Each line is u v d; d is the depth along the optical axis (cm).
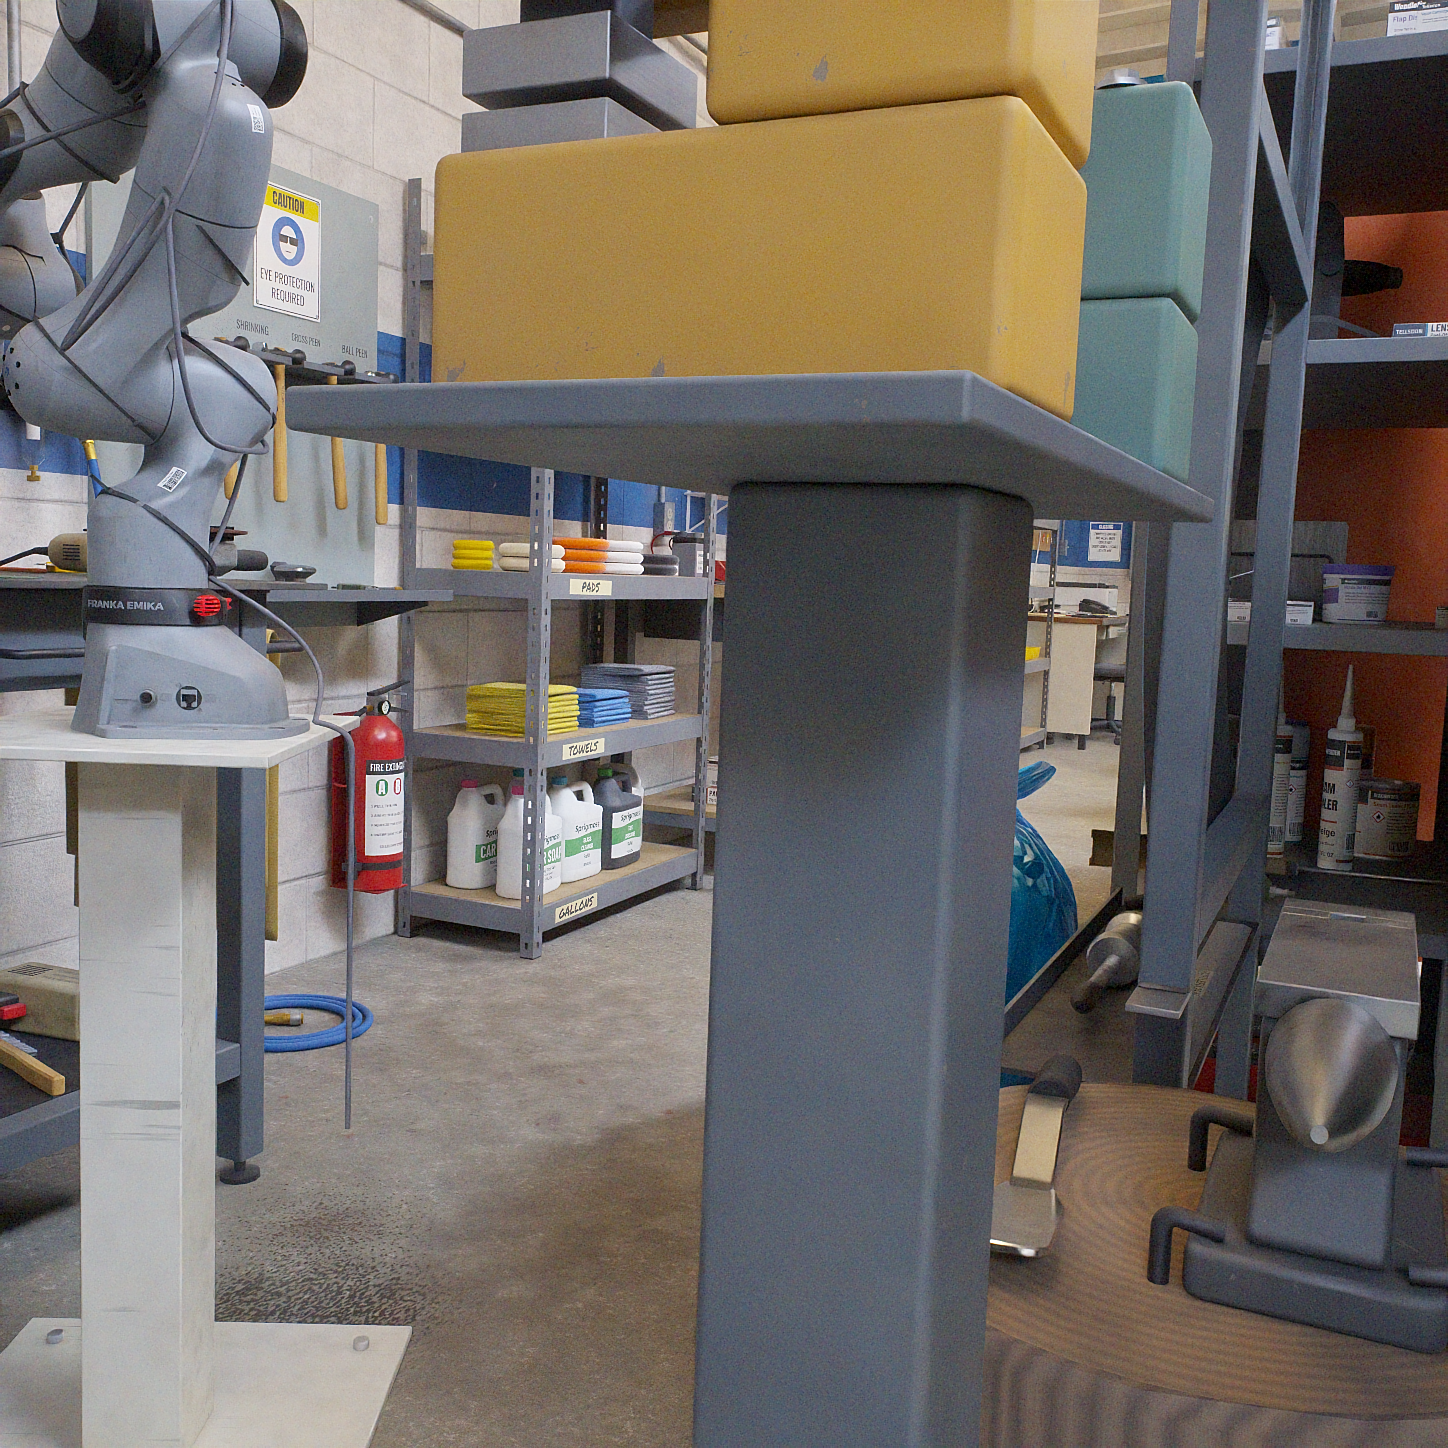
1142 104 48.8
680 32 39.1
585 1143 232.5
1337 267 219.4
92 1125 141.0
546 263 34.0
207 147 123.1
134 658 134.7
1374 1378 69.7
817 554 42.9
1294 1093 64.7
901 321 30.5
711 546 408.7
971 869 43.7
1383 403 213.9
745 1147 45.5
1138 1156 95.6
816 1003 44.0
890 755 42.4
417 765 360.2
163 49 121.7
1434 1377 70.1
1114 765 747.0
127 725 134.9
